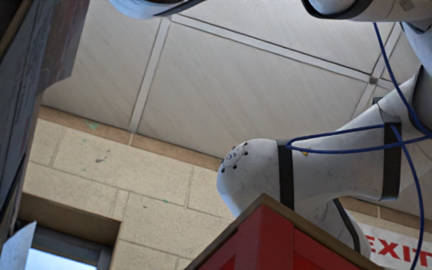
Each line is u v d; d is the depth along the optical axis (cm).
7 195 76.5
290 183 118.2
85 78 279.6
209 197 278.5
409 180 120.3
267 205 80.3
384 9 102.5
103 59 275.7
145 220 261.5
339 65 276.0
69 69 75.8
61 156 270.3
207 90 280.7
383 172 118.2
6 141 62.5
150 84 279.8
